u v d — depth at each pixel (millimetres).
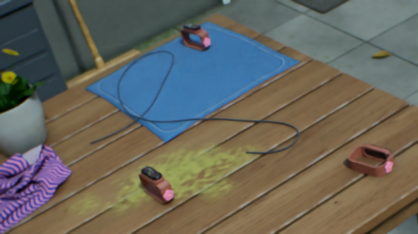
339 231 1109
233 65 1520
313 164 1244
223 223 1174
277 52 1521
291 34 3163
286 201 1182
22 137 1400
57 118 1518
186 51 1603
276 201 1187
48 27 3137
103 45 3298
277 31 3206
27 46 2507
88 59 3290
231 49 1569
